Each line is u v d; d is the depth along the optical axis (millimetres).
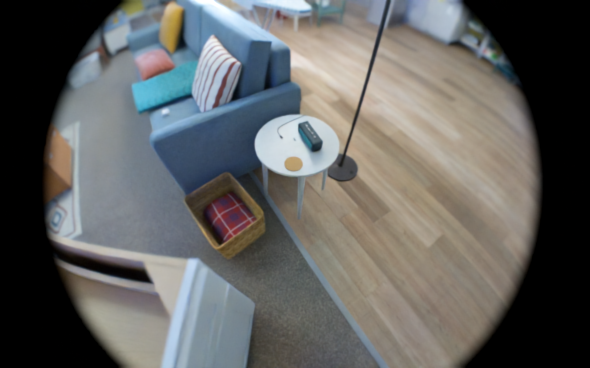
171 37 1790
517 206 1512
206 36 1424
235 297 664
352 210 1487
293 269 1262
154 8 4079
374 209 1493
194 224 1410
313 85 2345
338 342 1051
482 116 2156
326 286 1208
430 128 1992
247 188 1575
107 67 2714
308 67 2572
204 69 1174
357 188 1590
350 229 1408
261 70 1178
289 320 1110
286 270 1258
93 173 1635
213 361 473
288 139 1160
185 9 1679
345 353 1021
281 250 1324
